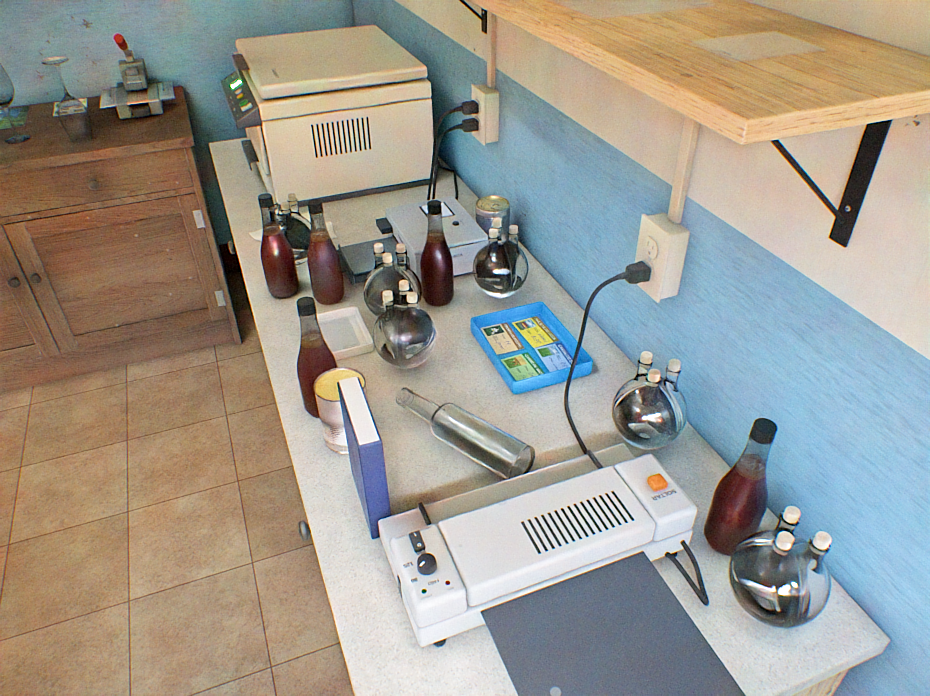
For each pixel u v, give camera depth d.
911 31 0.626
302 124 1.613
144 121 2.176
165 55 2.396
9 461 2.089
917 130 0.642
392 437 1.087
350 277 1.405
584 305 1.359
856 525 0.827
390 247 1.484
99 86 2.374
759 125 0.494
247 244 1.580
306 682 1.548
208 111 2.550
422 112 1.704
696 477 1.016
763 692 0.766
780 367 0.886
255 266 1.503
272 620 1.669
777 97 0.525
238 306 2.741
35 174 1.978
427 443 1.076
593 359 1.237
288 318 1.346
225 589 1.737
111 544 1.847
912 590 0.771
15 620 1.672
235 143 2.070
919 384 0.702
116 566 1.792
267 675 1.561
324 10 2.502
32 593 1.730
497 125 1.541
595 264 1.278
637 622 0.791
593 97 1.151
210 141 2.611
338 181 1.724
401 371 1.215
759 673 0.783
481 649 0.809
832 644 0.809
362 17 2.430
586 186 1.242
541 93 1.319
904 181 0.666
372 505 0.893
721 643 0.812
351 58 1.715
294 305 1.382
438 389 1.176
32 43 2.234
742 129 0.494
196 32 2.392
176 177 2.128
